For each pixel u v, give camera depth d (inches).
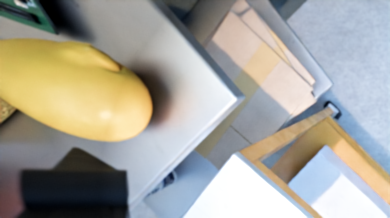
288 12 39.07
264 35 24.65
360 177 39.18
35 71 8.11
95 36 9.90
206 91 10.20
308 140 37.97
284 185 18.35
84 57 8.41
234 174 17.01
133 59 10.02
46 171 4.05
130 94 8.94
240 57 25.08
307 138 37.89
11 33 10.17
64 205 4.01
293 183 35.93
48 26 9.56
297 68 25.72
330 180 35.42
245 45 24.71
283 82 25.54
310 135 37.72
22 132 11.28
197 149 28.32
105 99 8.53
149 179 11.59
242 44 24.70
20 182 3.90
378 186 39.43
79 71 8.31
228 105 10.34
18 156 11.62
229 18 24.06
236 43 24.70
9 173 11.89
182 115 10.57
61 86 8.18
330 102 43.29
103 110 8.58
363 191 36.31
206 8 24.89
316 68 25.93
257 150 18.74
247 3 24.23
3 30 10.17
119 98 8.72
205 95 10.25
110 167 5.25
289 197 17.74
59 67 8.20
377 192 39.74
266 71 25.32
